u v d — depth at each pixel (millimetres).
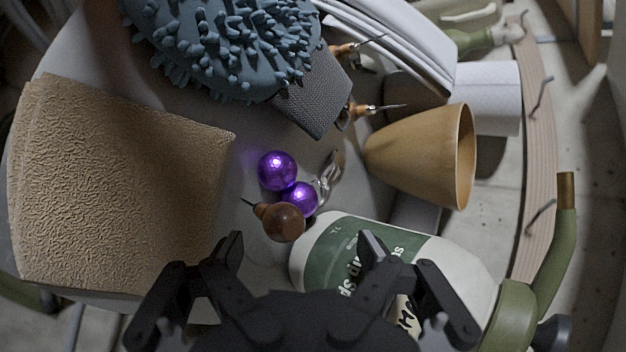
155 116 142
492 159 309
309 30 193
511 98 199
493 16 271
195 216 154
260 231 236
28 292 195
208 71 140
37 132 79
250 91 171
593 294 98
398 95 336
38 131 80
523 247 212
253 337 53
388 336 60
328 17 234
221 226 207
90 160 112
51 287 93
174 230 146
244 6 146
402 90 329
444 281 84
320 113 219
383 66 366
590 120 158
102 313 357
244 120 214
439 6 323
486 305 111
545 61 238
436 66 233
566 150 196
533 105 246
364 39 235
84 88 102
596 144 147
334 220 253
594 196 141
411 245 172
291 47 182
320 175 283
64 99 92
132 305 147
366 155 329
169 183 150
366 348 56
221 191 180
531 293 92
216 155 162
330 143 292
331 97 225
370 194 360
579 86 176
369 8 219
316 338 62
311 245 235
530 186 229
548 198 200
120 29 123
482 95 230
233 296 74
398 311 136
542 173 217
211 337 58
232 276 86
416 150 236
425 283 87
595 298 92
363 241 136
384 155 287
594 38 104
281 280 259
